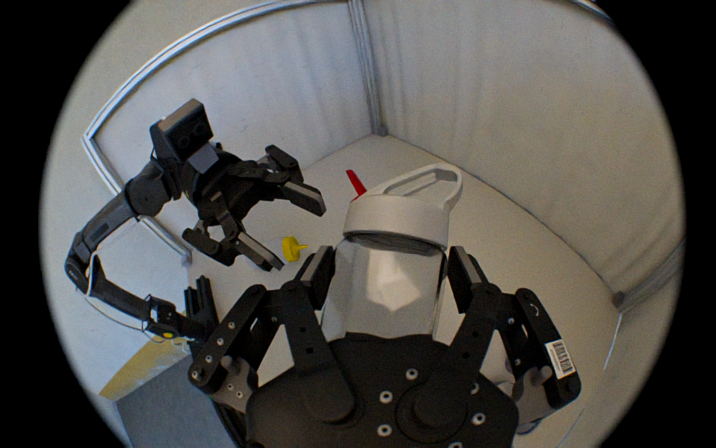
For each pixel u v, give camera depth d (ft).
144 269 1.951
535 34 0.555
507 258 1.451
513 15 0.556
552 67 0.650
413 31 1.372
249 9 0.862
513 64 0.922
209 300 1.586
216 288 1.731
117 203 0.397
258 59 1.426
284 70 1.686
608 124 0.477
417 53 1.574
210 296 1.622
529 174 1.457
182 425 1.979
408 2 1.084
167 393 2.627
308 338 0.183
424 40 1.376
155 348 2.646
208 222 0.513
